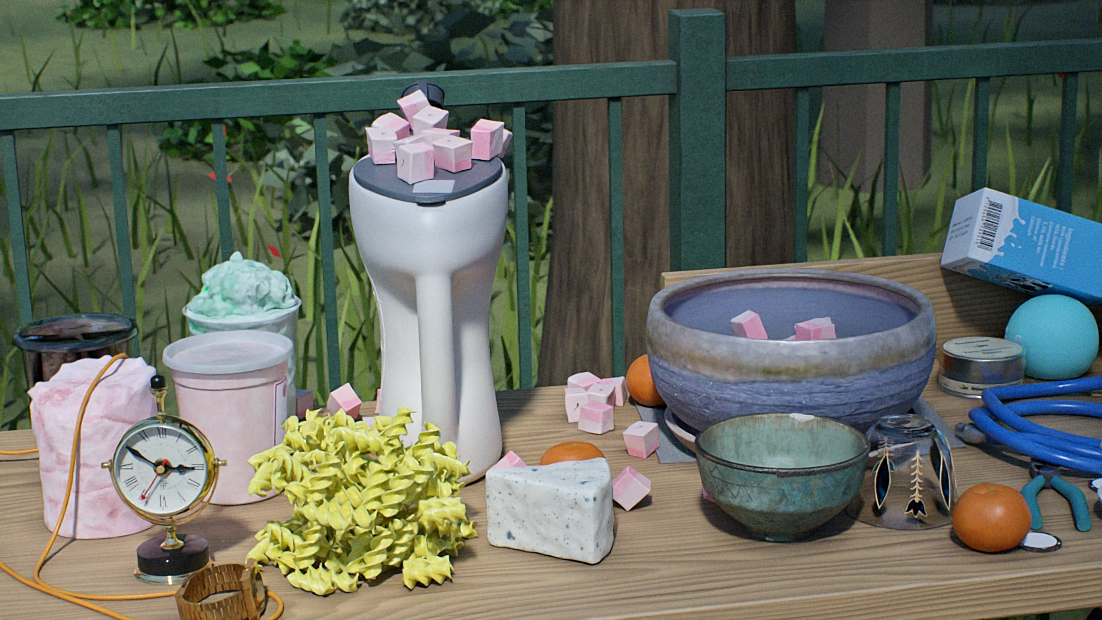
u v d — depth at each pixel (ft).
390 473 4.993
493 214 5.488
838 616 4.859
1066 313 6.467
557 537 5.072
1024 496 5.365
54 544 5.295
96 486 5.279
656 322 5.766
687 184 7.464
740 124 12.096
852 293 6.215
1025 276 6.510
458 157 5.500
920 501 5.239
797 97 7.544
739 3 11.925
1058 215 6.528
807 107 7.555
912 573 4.947
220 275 5.918
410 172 5.418
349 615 4.778
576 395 6.209
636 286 12.286
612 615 4.744
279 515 5.471
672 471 5.749
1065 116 7.786
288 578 4.940
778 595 4.832
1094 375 6.589
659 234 12.192
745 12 11.951
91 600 4.909
